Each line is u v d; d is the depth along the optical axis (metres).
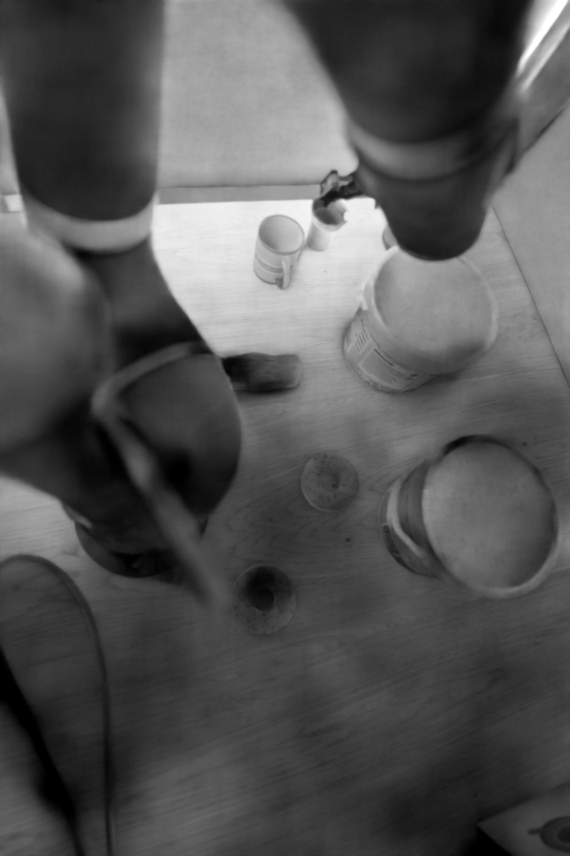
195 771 0.624
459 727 0.718
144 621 0.667
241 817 0.619
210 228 0.899
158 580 0.681
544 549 0.627
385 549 0.780
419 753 0.693
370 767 0.673
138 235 0.359
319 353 0.867
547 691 0.766
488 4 0.115
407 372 0.753
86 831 0.576
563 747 0.743
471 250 1.037
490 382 0.935
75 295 0.146
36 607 0.642
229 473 0.417
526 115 0.873
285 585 0.694
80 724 0.611
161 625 0.671
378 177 0.233
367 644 0.726
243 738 0.649
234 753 0.641
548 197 0.943
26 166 0.287
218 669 0.669
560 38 0.722
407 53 0.128
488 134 0.197
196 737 0.637
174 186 0.918
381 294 0.697
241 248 0.900
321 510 0.776
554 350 1.048
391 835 0.651
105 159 0.279
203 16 0.624
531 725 0.743
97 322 0.149
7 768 0.578
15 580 0.646
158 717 0.634
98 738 0.611
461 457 0.641
